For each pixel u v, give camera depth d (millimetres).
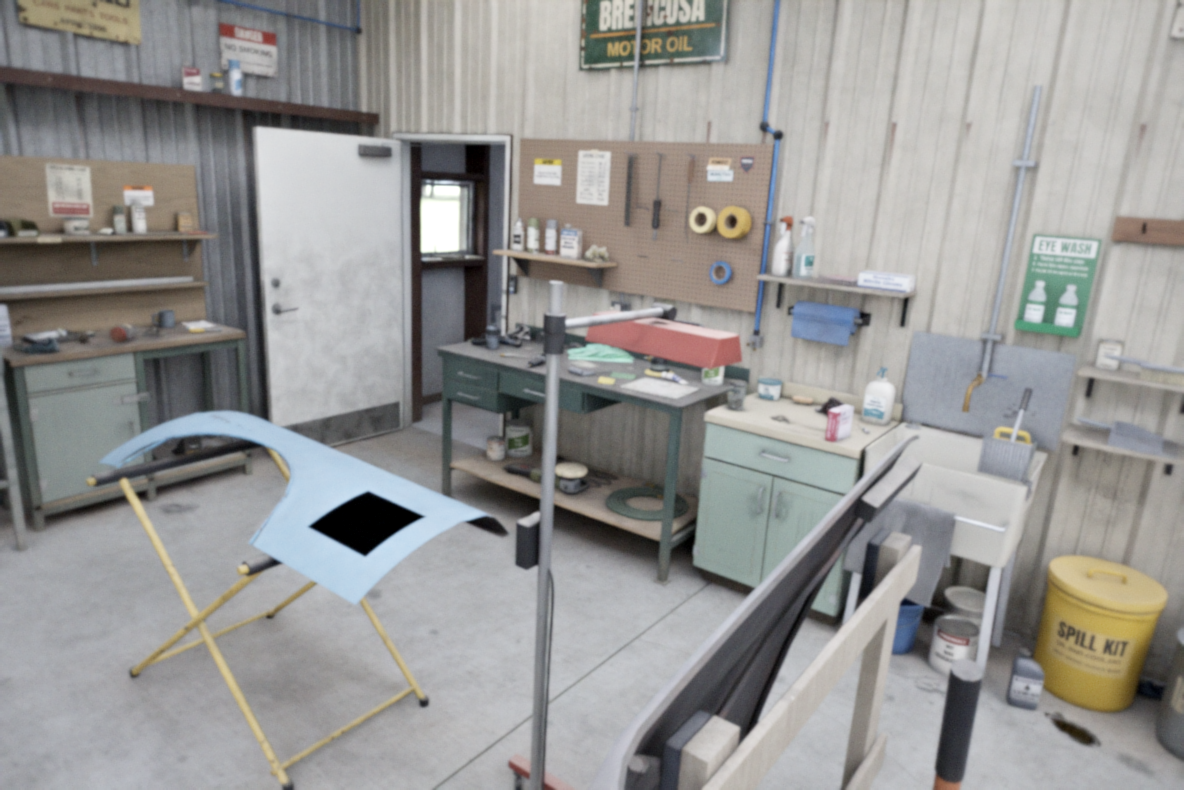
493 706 2852
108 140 4283
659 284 4244
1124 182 3004
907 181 3477
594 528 4368
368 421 5554
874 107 3497
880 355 3684
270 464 5011
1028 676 2980
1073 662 3022
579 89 4400
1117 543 3251
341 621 3328
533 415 5052
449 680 2984
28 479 3860
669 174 4088
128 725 2647
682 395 3692
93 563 3676
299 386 5072
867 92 3508
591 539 4231
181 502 4382
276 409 4978
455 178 6016
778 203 3837
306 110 4927
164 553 2629
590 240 4459
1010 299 3311
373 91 5381
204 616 2450
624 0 4100
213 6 4579
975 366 3422
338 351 5245
